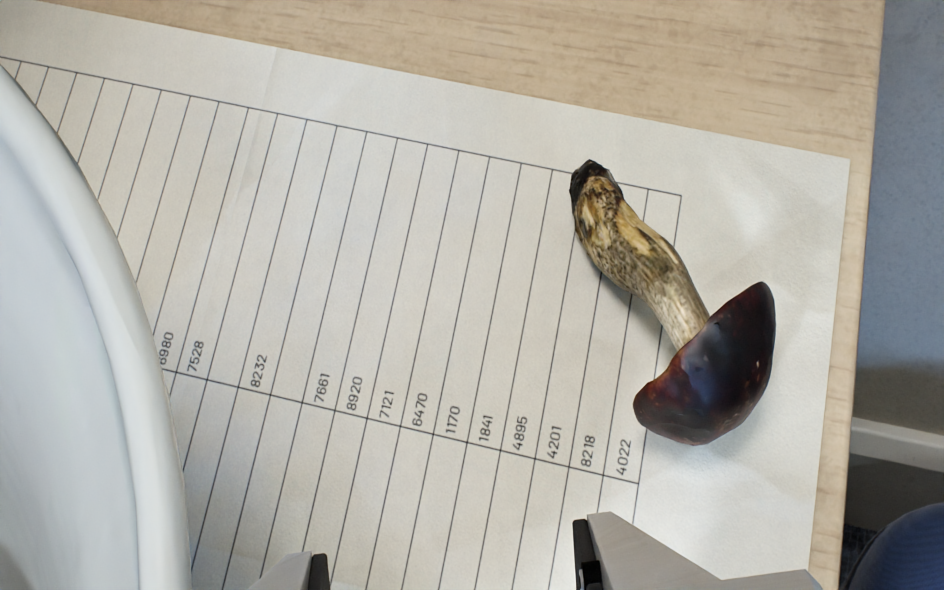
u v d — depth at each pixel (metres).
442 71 0.365
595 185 0.332
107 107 0.369
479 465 0.325
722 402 0.297
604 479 0.321
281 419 0.333
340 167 0.356
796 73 0.356
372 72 0.366
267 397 0.336
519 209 0.348
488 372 0.333
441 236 0.347
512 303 0.339
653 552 0.168
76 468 0.197
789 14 0.362
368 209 0.351
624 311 0.336
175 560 0.174
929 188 0.790
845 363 0.327
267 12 0.376
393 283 0.343
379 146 0.358
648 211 0.345
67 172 0.195
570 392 0.329
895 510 1.065
